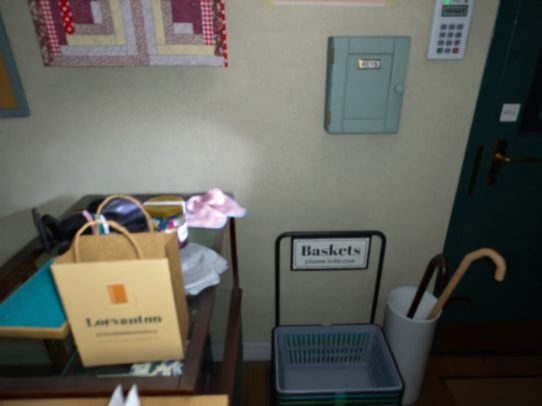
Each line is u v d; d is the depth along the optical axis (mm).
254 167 1315
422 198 1381
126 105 1211
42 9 1024
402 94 1120
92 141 1261
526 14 1115
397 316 1337
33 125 1233
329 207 1390
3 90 1168
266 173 1326
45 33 1050
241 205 1379
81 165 1298
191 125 1244
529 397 1518
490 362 1690
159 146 1274
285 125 1251
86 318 558
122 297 547
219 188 1347
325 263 1338
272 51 1148
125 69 1162
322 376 1446
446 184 1358
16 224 1395
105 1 1012
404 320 1319
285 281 1537
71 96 1194
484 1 1097
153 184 1335
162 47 1076
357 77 1101
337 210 1396
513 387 1563
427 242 1467
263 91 1201
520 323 1667
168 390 569
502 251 1508
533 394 1531
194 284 762
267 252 1472
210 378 1032
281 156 1299
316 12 1102
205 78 1179
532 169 1338
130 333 579
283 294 1566
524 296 1615
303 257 1325
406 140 1282
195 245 897
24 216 1381
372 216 1411
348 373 1458
